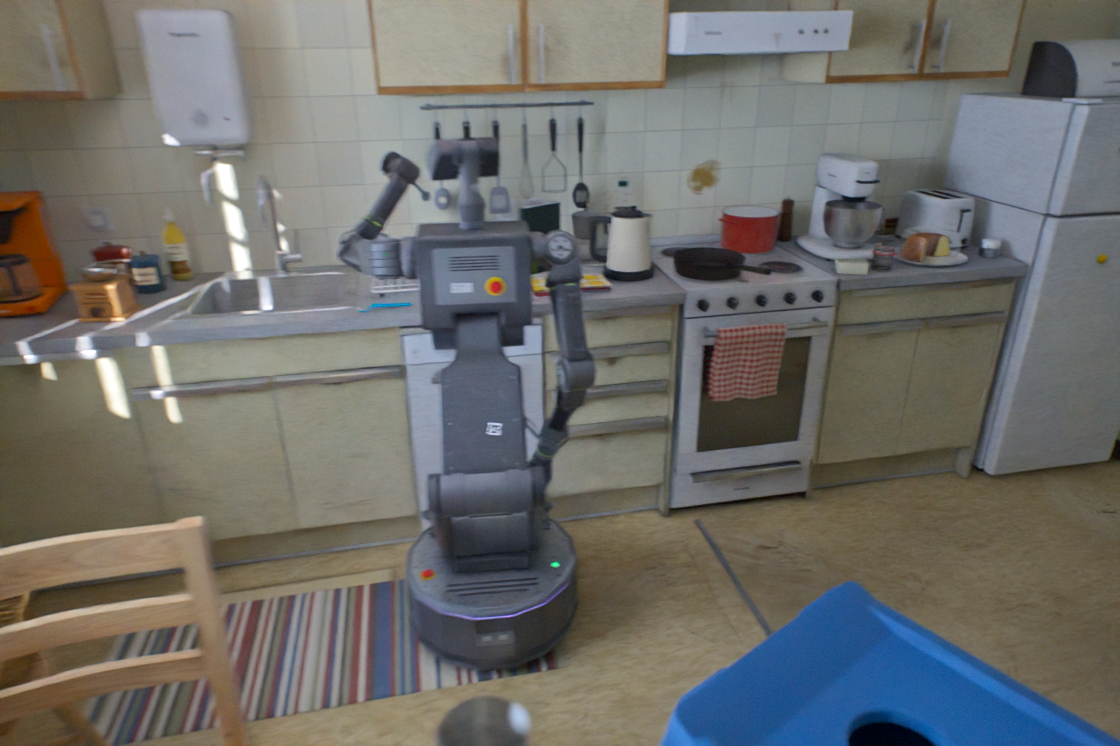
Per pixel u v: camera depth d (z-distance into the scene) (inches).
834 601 47.12
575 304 75.65
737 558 103.85
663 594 97.28
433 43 90.16
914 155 122.72
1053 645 88.96
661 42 95.46
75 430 89.72
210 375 90.40
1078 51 105.98
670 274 104.21
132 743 77.90
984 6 102.28
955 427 117.50
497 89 93.61
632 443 106.51
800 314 102.51
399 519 106.54
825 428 112.45
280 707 81.35
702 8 107.08
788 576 100.33
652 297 96.52
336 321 89.33
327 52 99.61
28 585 47.63
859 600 47.63
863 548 105.68
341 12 98.16
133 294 92.27
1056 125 102.31
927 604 95.30
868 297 105.00
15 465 89.92
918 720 40.72
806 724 40.29
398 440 98.84
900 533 108.80
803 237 117.23
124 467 92.71
